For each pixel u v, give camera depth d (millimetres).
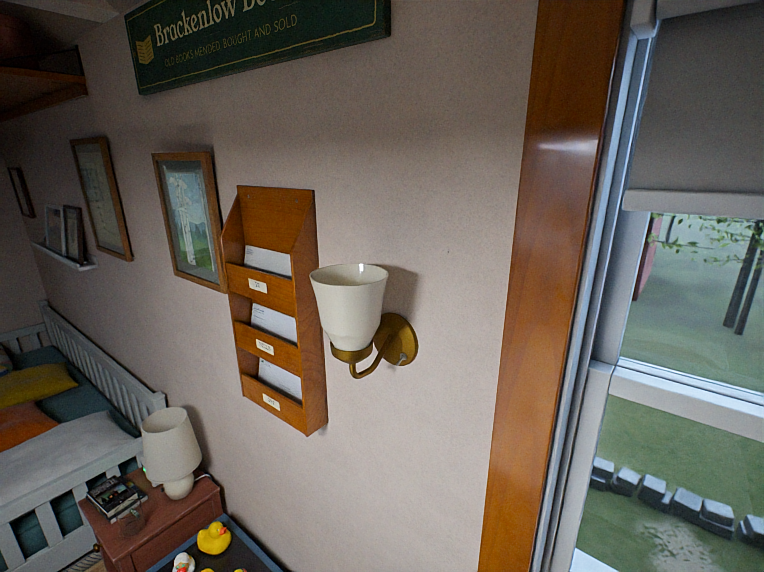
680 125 424
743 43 380
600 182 476
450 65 554
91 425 1803
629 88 479
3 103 1866
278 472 1237
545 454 601
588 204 475
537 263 532
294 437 1114
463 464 736
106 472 1589
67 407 2156
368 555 1030
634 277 581
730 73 390
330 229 797
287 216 859
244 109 870
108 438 1736
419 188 639
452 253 632
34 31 1414
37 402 2200
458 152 580
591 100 445
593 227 493
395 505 901
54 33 1368
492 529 709
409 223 670
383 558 989
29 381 2206
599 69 433
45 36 1415
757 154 393
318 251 838
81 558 1655
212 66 870
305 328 853
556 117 472
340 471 1009
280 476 1236
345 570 1130
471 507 752
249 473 1385
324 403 955
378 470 907
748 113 390
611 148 468
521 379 593
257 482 1361
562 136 473
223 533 1363
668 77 420
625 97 473
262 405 1037
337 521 1085
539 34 460
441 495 796
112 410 2133
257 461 1315
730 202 409
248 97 851
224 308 1177
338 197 759
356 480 974
